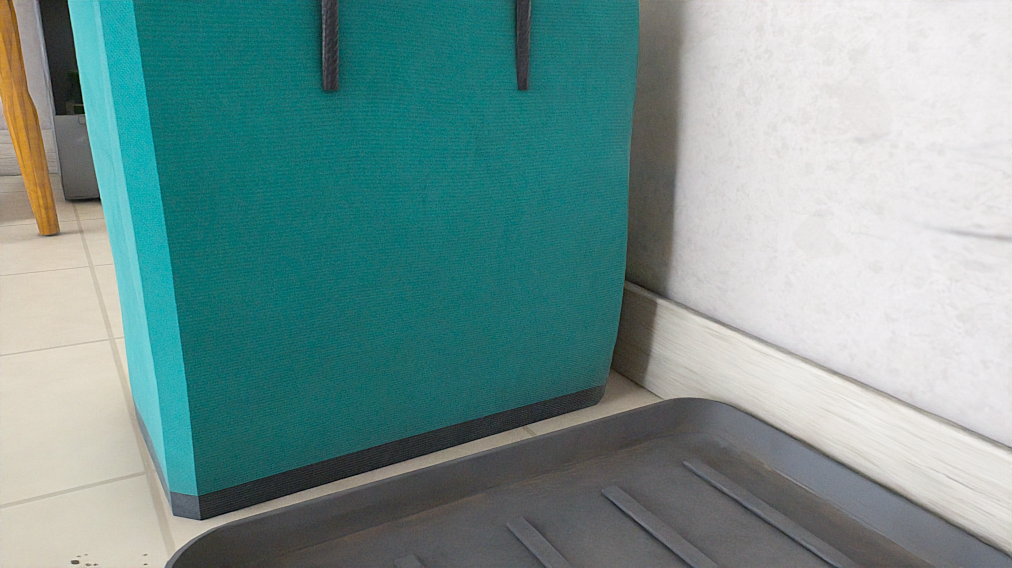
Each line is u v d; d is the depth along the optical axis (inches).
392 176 15.90
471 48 16.29
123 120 13.21
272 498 16.66
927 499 15.49
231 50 13.66
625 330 23.16
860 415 16.56
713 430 19.53
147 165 13.35
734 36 18.64
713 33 19.20
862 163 16.18
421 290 16.99
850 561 15.02
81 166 42.42
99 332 25.28
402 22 15.39
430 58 15.86
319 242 15.35
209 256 14.20
